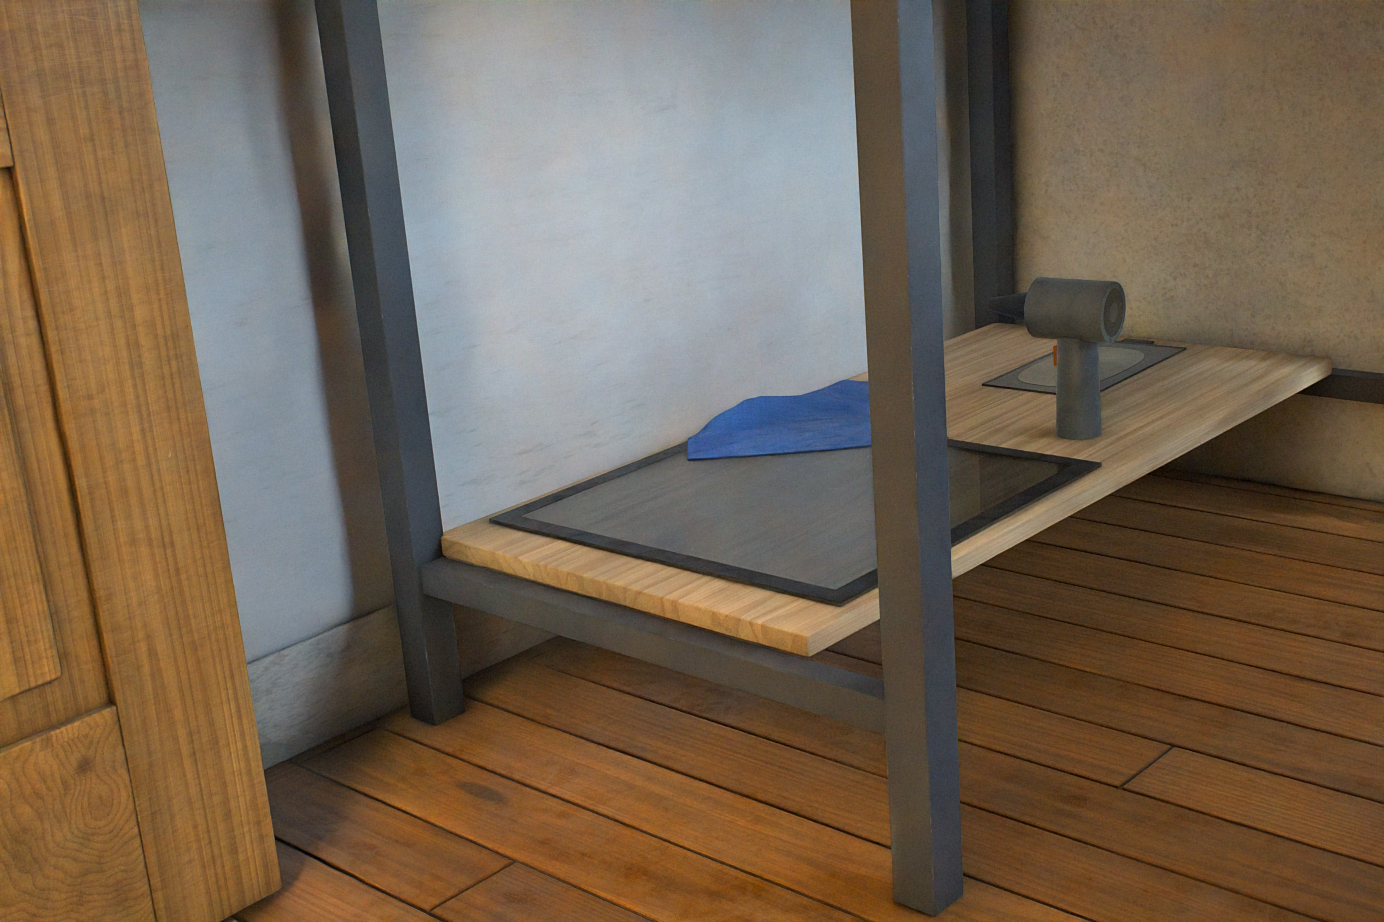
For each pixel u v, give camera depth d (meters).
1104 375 2.091
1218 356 2.150
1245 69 2.139
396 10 1.687
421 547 1.712
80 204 1.244
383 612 1.774
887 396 1.255
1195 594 1.935
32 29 1.200
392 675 1.794
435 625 1.739
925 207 1.217
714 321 2.086
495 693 1.825
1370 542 2.044
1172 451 1.839
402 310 1.653
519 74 1.811
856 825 1.506
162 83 1.519
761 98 2.090
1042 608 1.930
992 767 1.587
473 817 1.573
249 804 1.426
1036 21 2.312
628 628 1.524
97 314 1.265
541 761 1.668
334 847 1.541
